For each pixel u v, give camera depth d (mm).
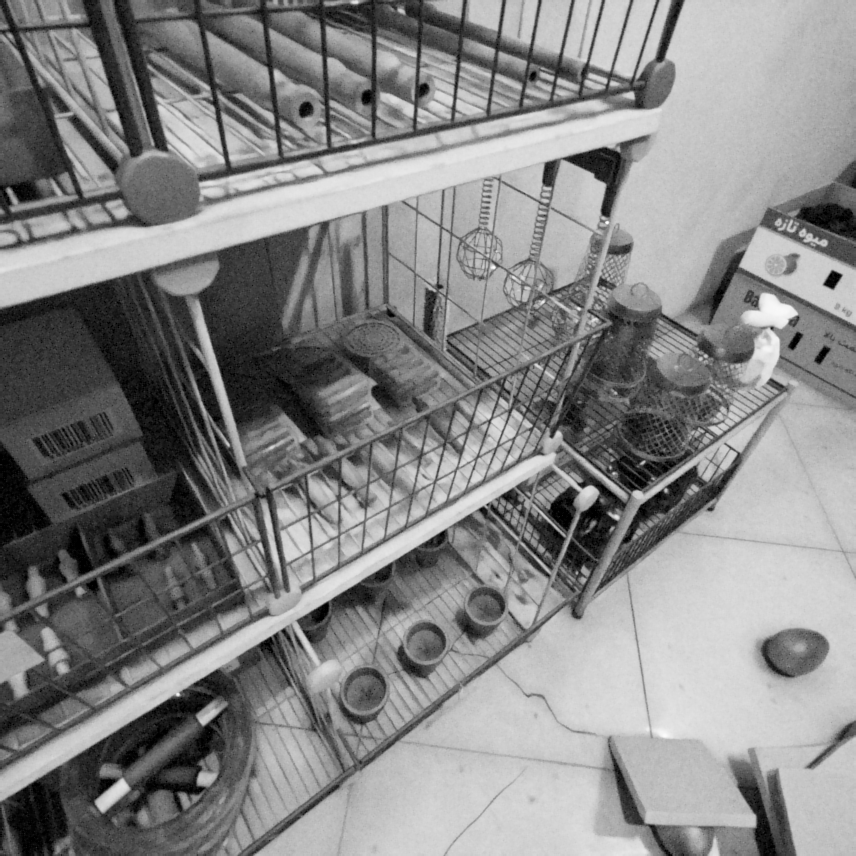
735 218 1494
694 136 1147
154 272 261
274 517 392
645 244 1289
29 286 228
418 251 878
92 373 510
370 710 754
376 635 937
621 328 792
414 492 518
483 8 699
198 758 775
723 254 1586
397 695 872
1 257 225
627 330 794
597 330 507
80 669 430
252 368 762
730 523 1135
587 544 947
